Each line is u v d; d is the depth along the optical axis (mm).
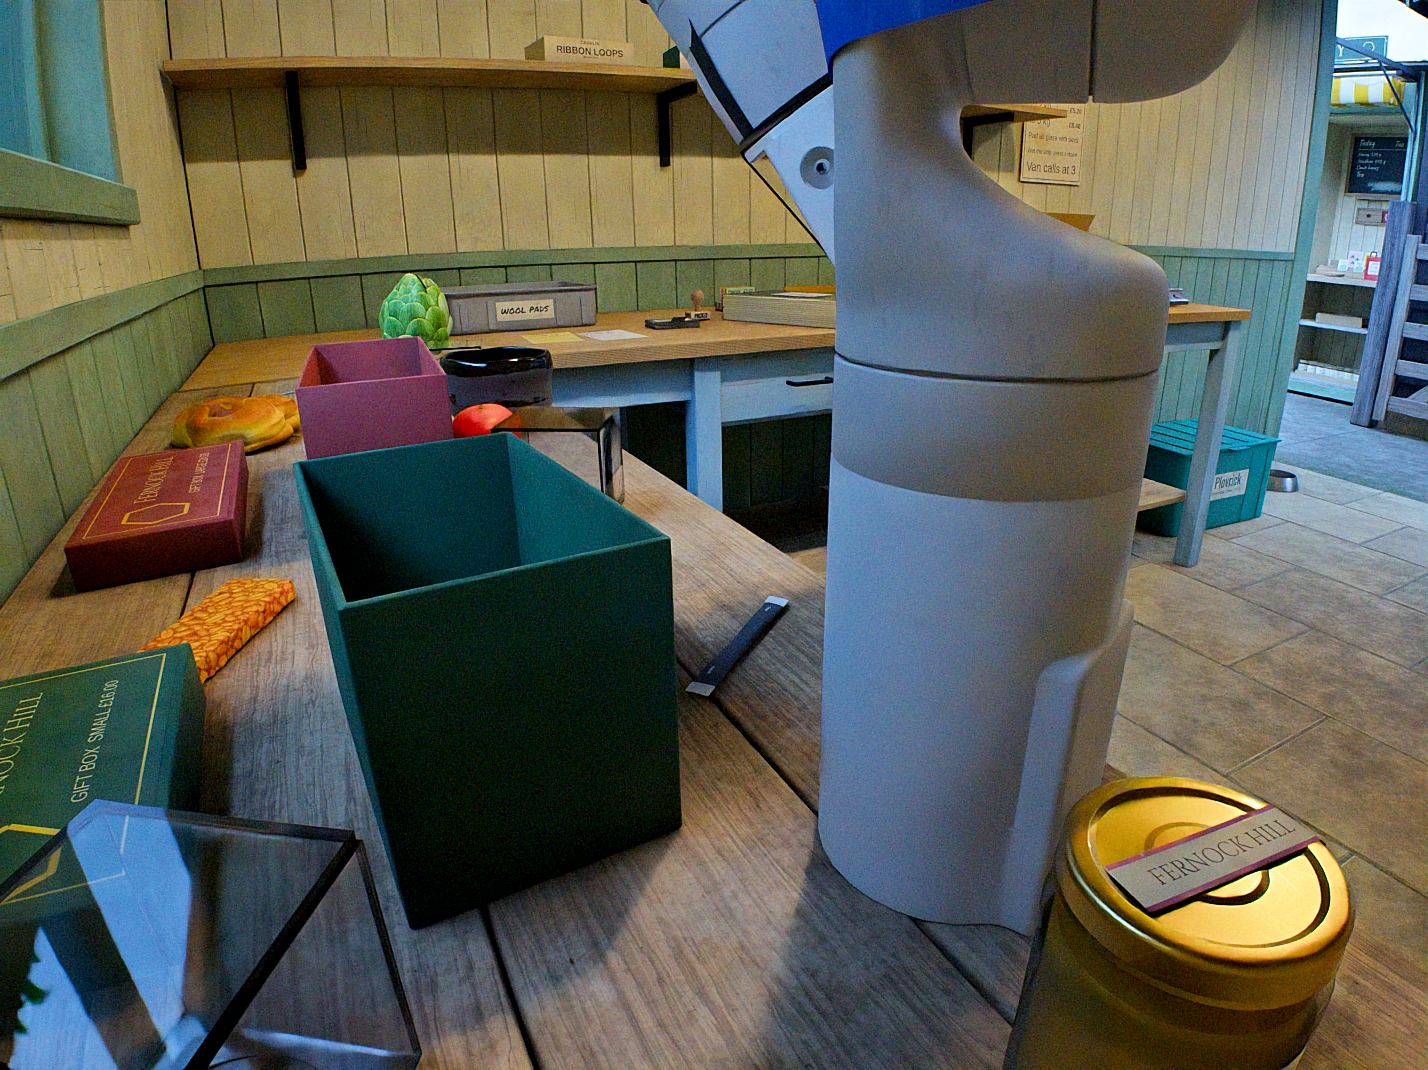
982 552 211
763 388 1748
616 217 2140
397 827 240
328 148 1783
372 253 1901
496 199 1991
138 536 511
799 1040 219
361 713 225
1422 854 1392
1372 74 4446
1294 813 1532
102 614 471
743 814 309
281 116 1716
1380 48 4538
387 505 377
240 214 1743
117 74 1035
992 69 193
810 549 2232
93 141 956
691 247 2254
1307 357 5980
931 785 240
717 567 534
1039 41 181
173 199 1470
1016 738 230
